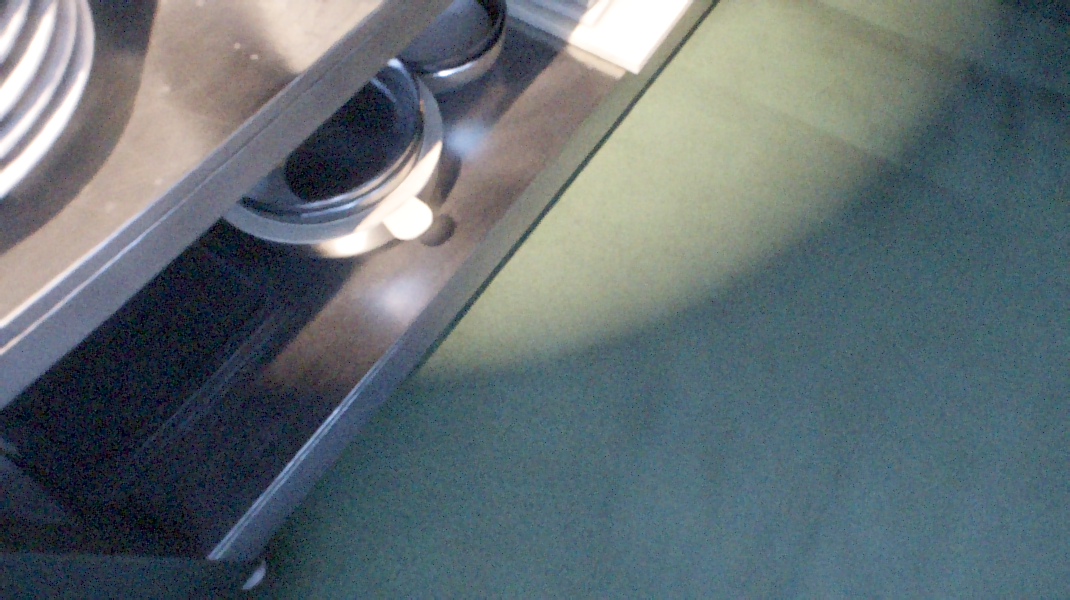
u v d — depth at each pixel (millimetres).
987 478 751
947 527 727
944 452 764
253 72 357
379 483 751
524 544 720
